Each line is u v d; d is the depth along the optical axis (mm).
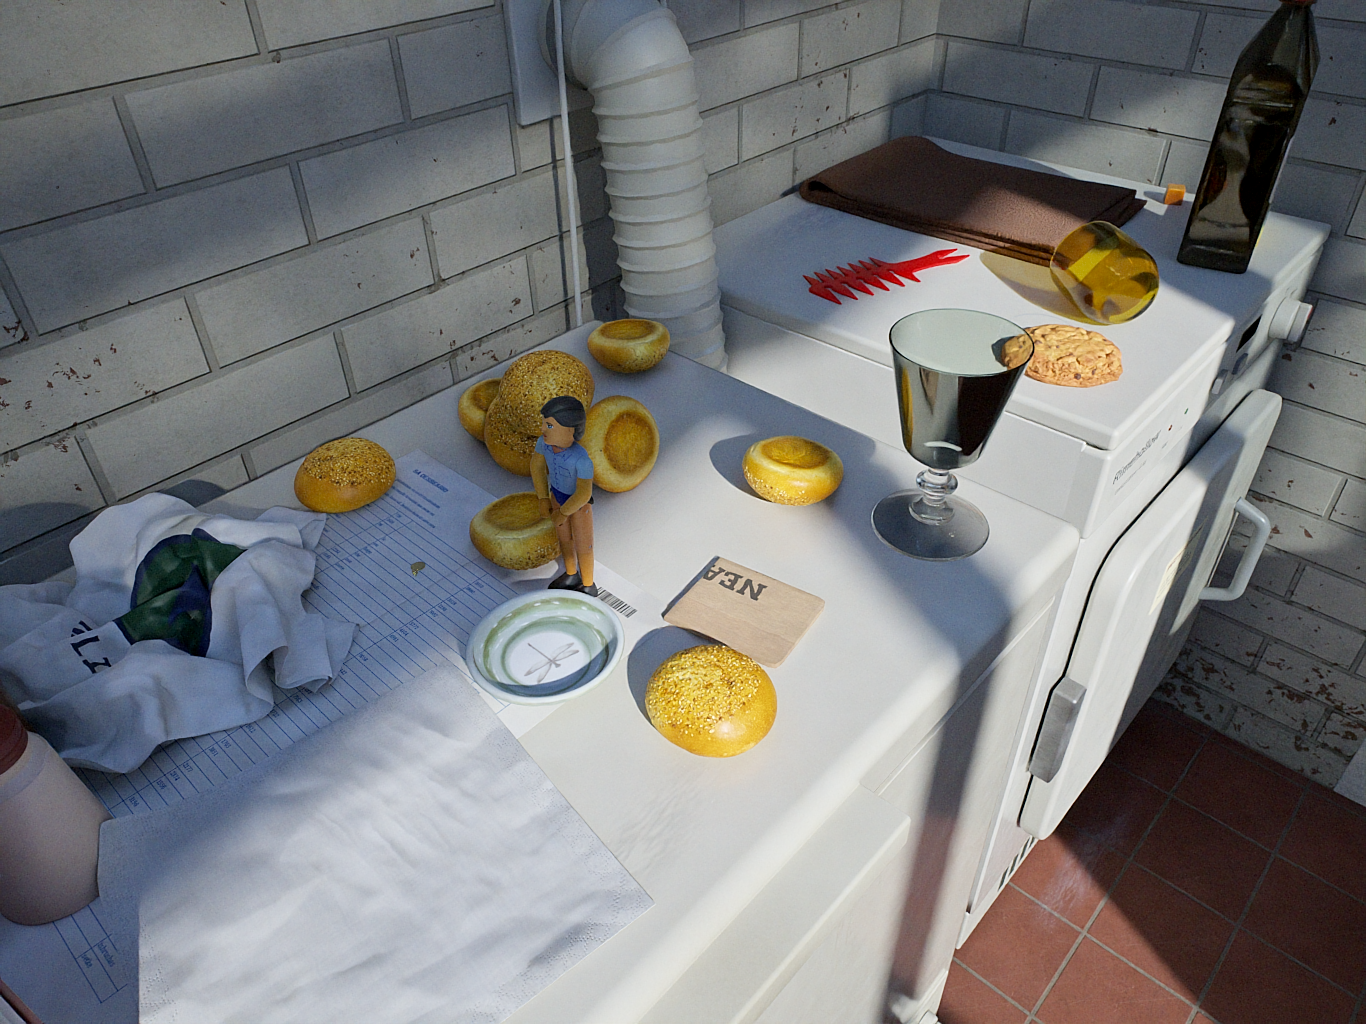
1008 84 1362
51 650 569
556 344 949
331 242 843
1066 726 1043
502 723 572
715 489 755
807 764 547
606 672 572
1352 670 1412
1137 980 1295
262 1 724
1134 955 1322
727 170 1187
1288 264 1059
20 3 620
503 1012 439
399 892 489
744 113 1168
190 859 505
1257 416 1141
